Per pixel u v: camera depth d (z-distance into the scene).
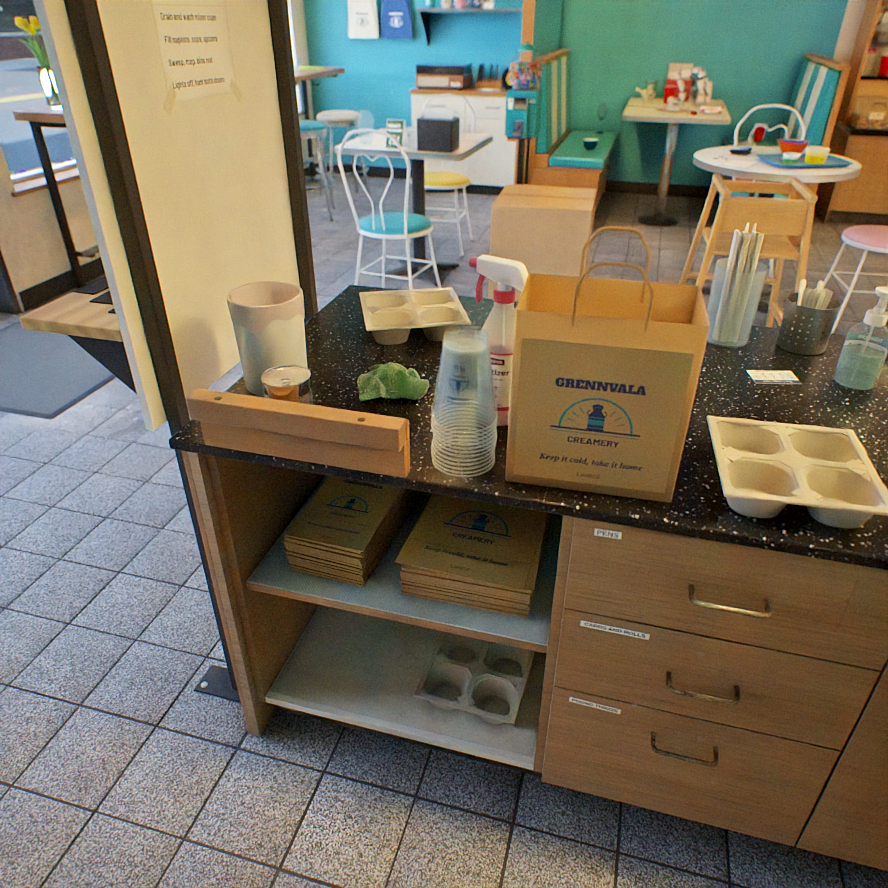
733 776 1.202
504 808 1.416
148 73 1.088
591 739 1.252
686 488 1.025
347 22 5.984
